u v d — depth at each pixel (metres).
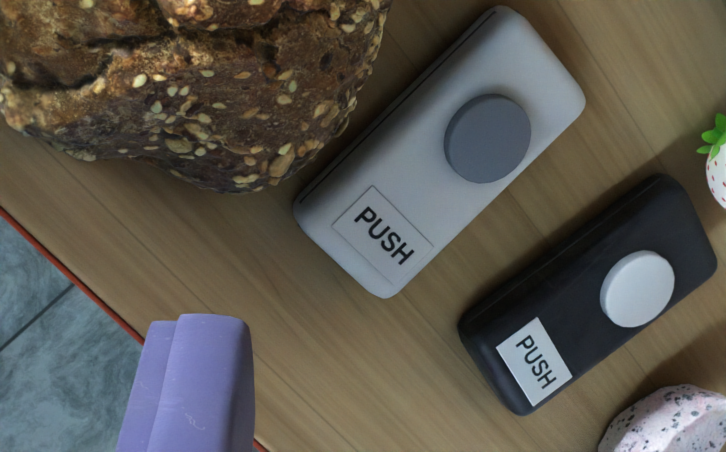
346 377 0.423
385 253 0.385
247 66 0.321
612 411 0.475
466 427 0.452
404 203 0.381
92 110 0.324
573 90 0.387
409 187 0.379
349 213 0.375
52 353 1.415
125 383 1.466
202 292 0.390
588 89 0.410
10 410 1.425
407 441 0.444
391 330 0.422
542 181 0.419
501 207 0.417
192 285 0.387
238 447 0.138
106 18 0.305
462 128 0.372
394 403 0.435
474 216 0.393
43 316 1.392
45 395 1.434
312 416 0.425
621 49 0.408
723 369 0.488
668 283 0.428
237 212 0.383
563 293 0.418
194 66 0.314
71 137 0.333
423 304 0.422
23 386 1.418
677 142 0.433
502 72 0.374
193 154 0.346
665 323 0.466
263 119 0.337
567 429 0.470
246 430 0.144
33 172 0.354
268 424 0.419
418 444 0.447
